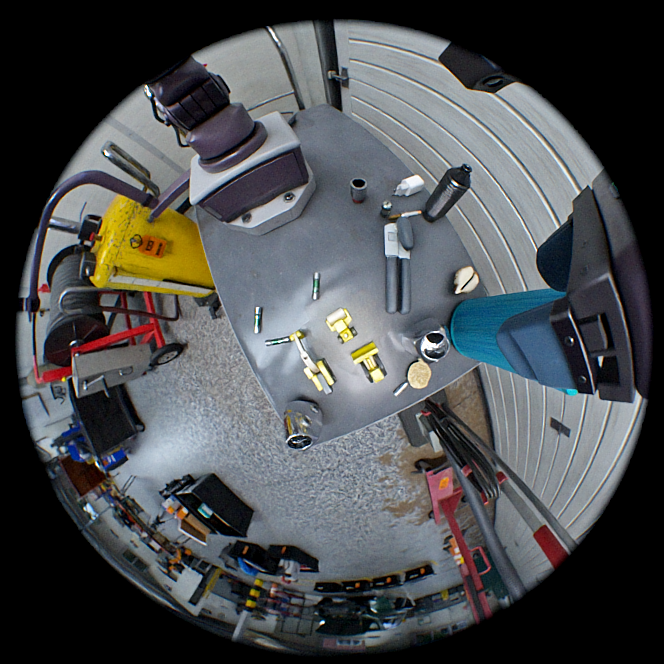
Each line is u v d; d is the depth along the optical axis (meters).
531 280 0.304
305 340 0.388
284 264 0.376
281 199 0.315
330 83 0.248
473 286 0.313
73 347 0.279
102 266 0.202
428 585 1.368
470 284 0.312
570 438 0.203
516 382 0.531
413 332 0.310
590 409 0.133
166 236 0.381
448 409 0.763
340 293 0.374
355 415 0.397
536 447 0.411
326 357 0.388
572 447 0.182
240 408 0.990
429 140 0.295
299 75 0.260
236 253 0.381
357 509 1.018
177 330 0.981
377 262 0.363
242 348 0.406
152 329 0.815
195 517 0.821
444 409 0.842
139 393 1.095
